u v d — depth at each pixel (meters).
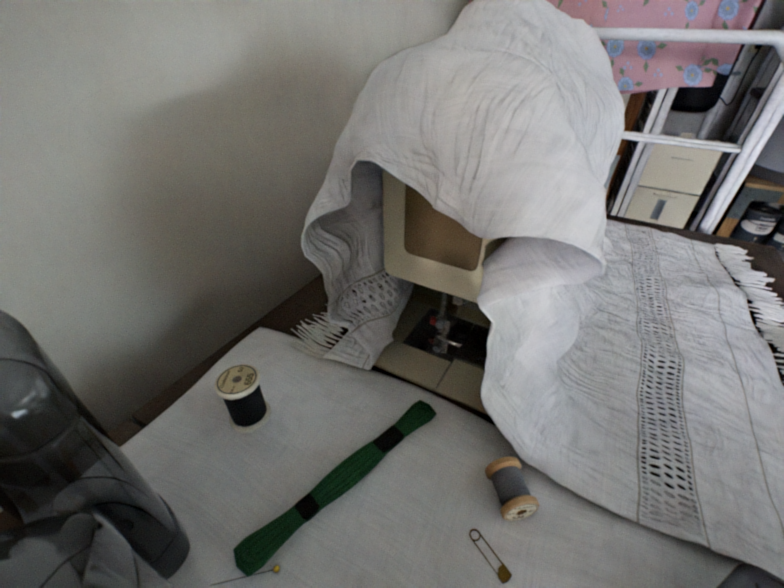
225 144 0.411
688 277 0.463
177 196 0.381
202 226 0.417
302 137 0.509
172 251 0.395
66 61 0.276
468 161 0.194
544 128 0.172
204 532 0.231
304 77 0.479
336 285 0.293
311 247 0.266
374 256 0.325
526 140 0.172
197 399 0.311
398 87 0.202
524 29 0.233
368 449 0.270
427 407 0.304
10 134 0.263
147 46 0.318
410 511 0.243
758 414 0.305
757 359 0.354
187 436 0.283
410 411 0.300
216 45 0.369
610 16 0.697
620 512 0.236
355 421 0.297
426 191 0.211
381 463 0.269
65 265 0.315
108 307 0.356
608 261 0.494
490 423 0.297
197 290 0.437
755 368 0.346
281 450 0.276
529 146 0.171
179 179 0.378
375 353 0.314
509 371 0.281
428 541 0.229
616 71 0.752
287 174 0.505
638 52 0.722
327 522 0.237
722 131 2.430
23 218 0.282
